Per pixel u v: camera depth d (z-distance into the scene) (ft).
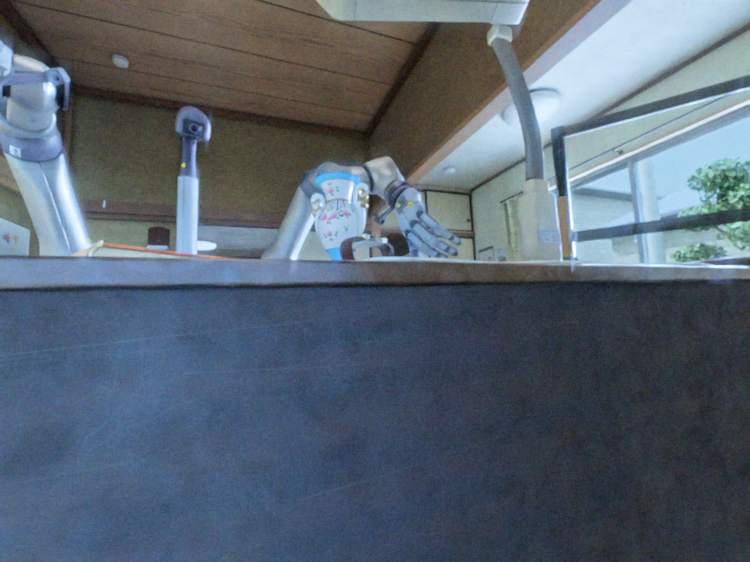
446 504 0.852
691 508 1.186
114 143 9.239
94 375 0.627
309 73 8.862
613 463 1.075
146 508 0.632
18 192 6.935
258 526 0.696
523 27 5.052
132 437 0.637
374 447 0.802
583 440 1.041
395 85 9.325
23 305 0.602
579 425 1.041
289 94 9.666
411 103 8.680
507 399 0.955
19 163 2.127
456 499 0.864
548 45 4.565
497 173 11.803
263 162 10.641
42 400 0.596
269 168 10.687
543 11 4.701
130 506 0.624
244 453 0.702
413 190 2.256
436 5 1.434
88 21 7.062
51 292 0.618
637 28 5.787
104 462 0.618
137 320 0.660
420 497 0.829
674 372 1.236
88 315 0.633
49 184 2.227
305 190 3.147
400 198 2.278
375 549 0.776
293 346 0.761
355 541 0.762
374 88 9.567
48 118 1.852
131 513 0.624
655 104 2.109
